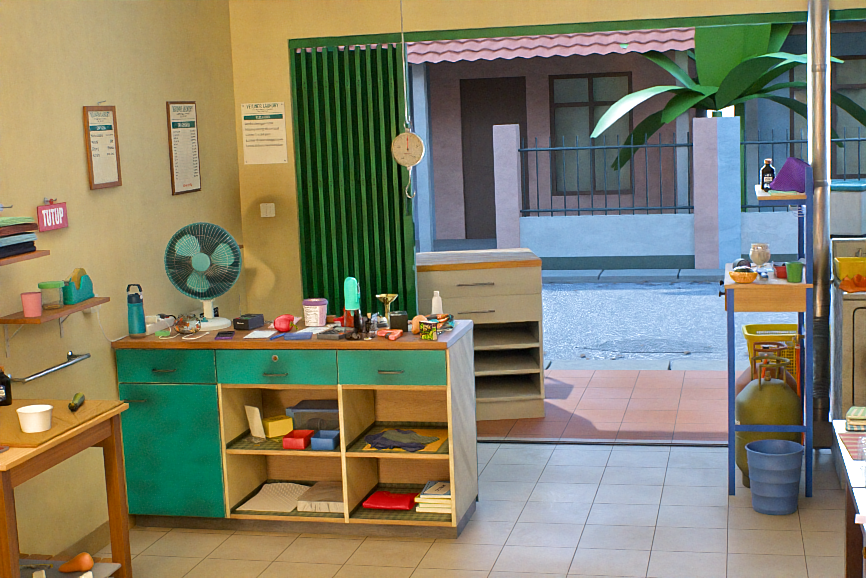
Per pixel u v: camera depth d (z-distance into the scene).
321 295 7.066
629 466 6.335
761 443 5.655
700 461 6.368
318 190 7.013
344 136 6.900
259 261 7.024
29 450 3.896
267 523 5.554
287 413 5.818
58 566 4.481
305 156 6.993
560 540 5.296
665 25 6.369
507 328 7.871
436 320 5.477
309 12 6.757
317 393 5.858
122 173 5.648
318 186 6.915
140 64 5.825
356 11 6.698
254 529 5.573
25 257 4.314
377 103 6.860
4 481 3.783
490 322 7.277
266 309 7.055
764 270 5.777
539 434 7.032
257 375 5.389
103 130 5.452
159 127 6.015
